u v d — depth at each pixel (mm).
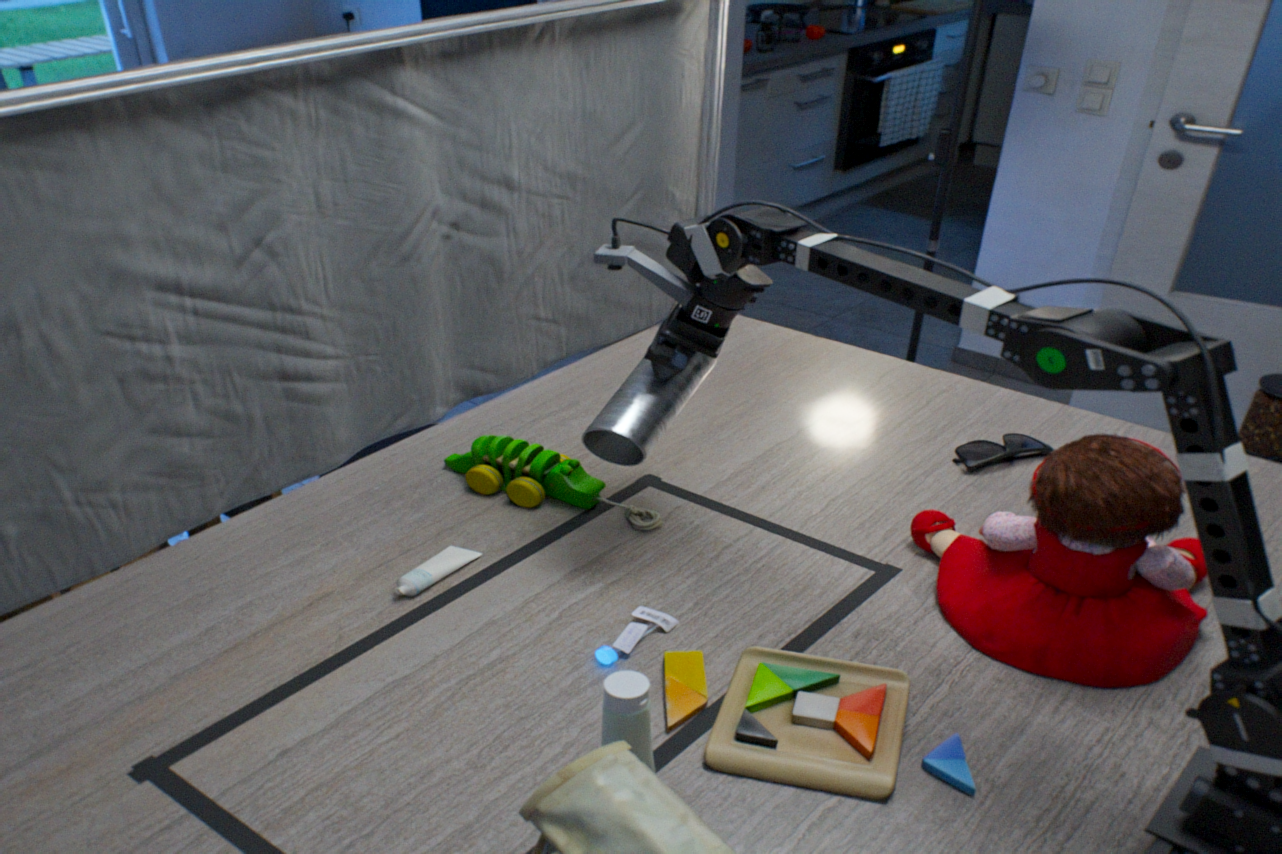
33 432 1250
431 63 1448
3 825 1050
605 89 1709
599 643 1289
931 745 1153
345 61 1352
